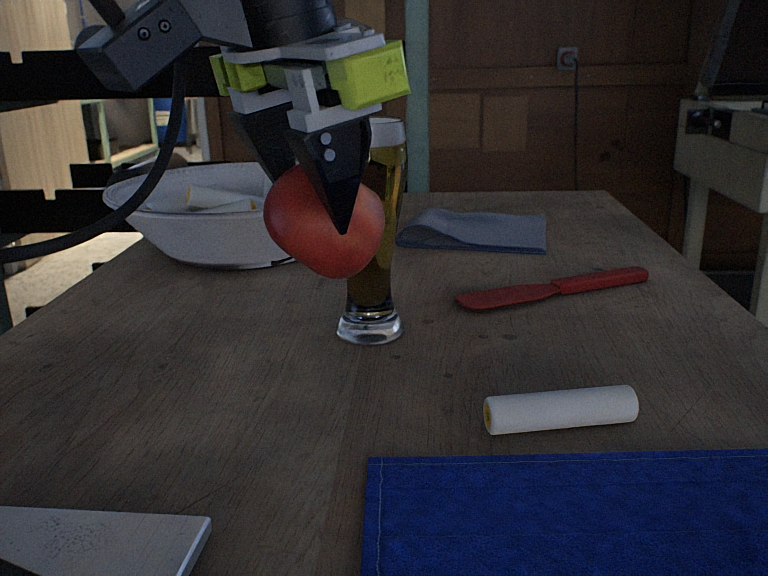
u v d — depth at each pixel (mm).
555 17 3283
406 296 728
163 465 445
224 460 449
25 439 479
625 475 416
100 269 844
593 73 3336
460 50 3356
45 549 357
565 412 462
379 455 450
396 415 497
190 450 461
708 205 3522
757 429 468
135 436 479
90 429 490
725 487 402
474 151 3506
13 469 445
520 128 3450
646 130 3423
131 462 449
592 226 977
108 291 766
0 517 382
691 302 692
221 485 423
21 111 3928
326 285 767
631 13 3258
